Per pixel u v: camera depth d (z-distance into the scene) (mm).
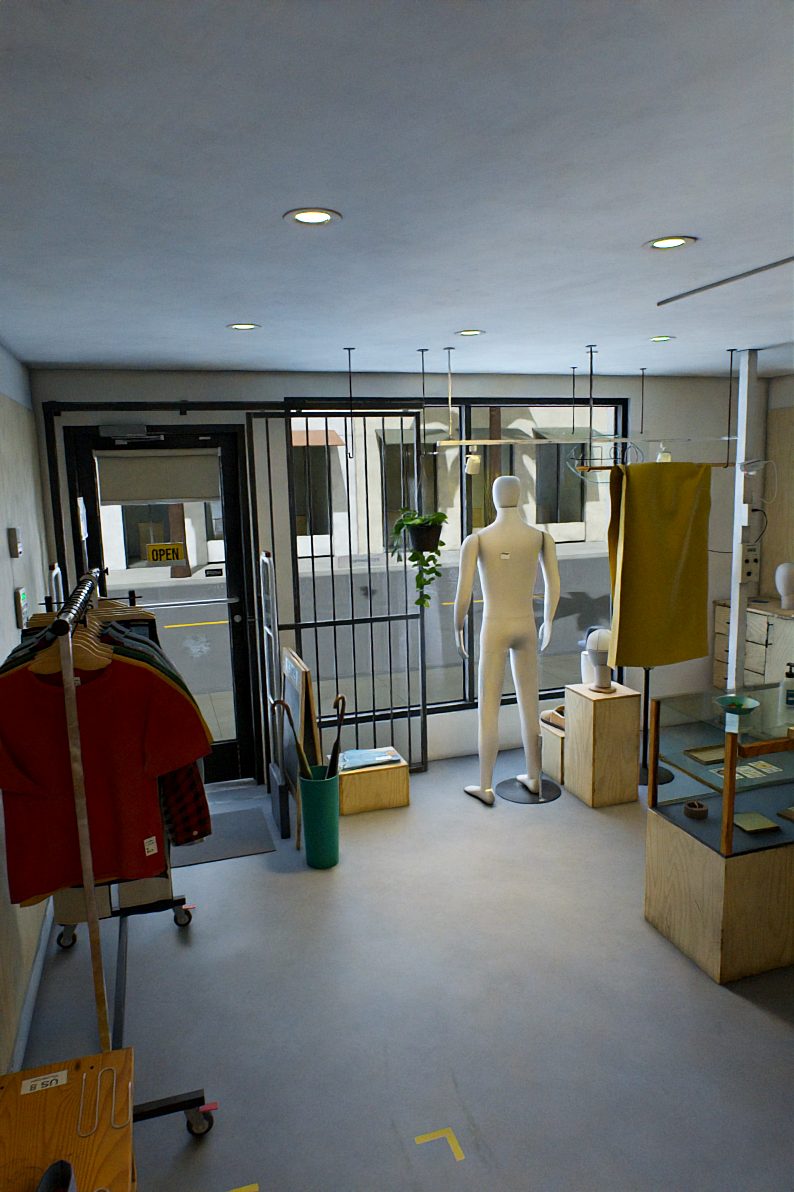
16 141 1325
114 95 1177
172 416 4241
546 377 4876
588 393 4980
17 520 3267
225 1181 2037
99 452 4210
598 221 1857
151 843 2113
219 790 4620
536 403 4913
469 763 4942
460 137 1366
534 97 1224
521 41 1061
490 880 3521
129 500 4316
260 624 4363
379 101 1224
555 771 4605
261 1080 2382
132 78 1129
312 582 4439
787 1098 2250
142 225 1791
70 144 1345
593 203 1729
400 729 4917
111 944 3108
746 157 1485
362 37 1041
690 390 5207
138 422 4193
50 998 2787
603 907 3276
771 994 2700
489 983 2810
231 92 1181
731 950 2754
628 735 4241
